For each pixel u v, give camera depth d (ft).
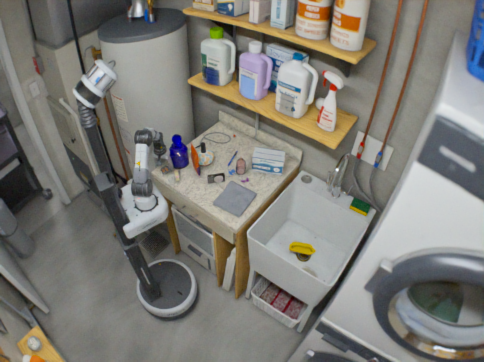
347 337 3.692
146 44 4.772
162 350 6.311
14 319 4.656
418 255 2.177
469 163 1.532
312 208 6.132
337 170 4.763
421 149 1.733
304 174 6.200
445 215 1.858
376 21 3.675
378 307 2.664
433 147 1.661
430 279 2.056
